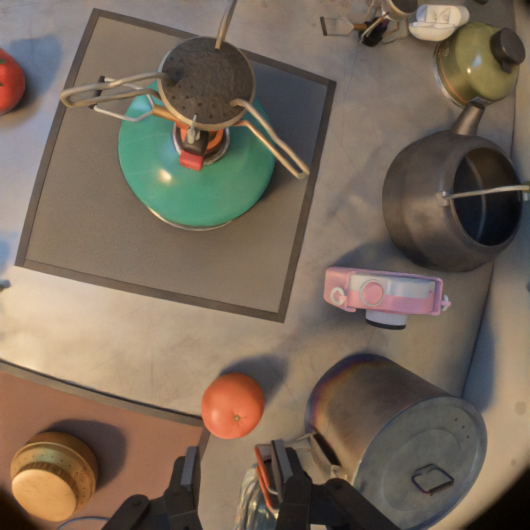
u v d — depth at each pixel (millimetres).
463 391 319
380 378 241
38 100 244
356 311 295
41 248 242
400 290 235
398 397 211
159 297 258
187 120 118
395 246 304
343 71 296
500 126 335
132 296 257
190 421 261
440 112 318
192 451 175
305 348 285
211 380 268
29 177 243
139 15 260
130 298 257
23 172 242
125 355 255
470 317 321
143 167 189
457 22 278
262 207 276
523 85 333
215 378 269
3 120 238
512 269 304
